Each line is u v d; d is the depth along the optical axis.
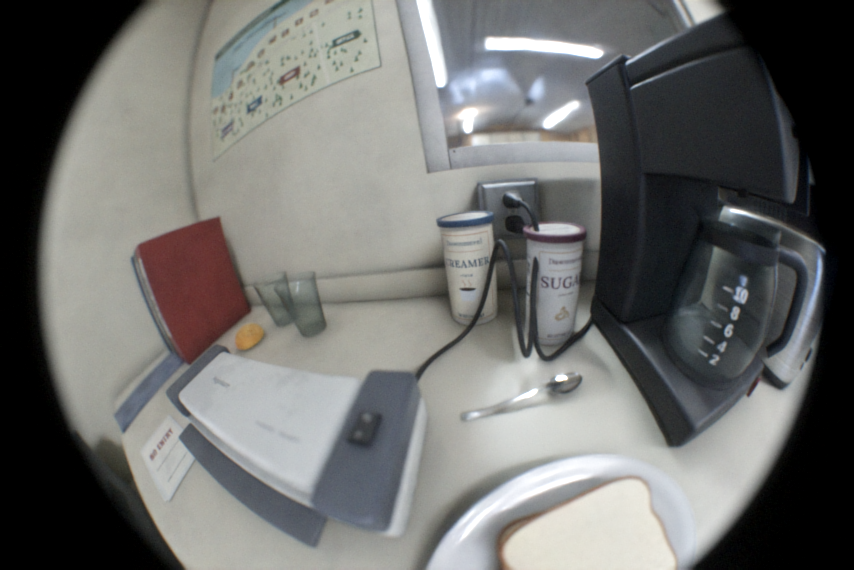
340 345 0.344
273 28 0.253
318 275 0.508
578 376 0.198
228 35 0.234
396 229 0.440
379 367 0.287
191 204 0.473
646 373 0.144
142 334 0.258
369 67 0.314
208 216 0.498
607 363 0.206
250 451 0.093
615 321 0.217
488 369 0.254
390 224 0.437
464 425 0.188
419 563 0.064
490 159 0.391
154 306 0.235
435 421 0.197
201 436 0.114
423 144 0.396
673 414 0.089
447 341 0.320
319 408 0.140
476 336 0.319
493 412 0.192
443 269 0.437
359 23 0.266
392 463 0.102
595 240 0.386
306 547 0.064
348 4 0.238
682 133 0.071
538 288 0.252
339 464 0.096
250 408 0.132
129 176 0.189
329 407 0.141
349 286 0.482
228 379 0.164
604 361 0.210
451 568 0.055
